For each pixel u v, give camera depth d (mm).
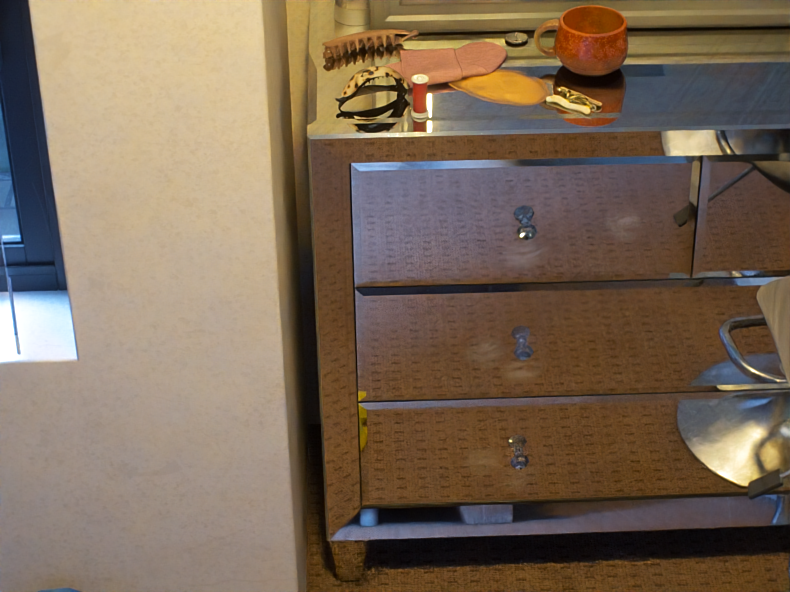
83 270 2263
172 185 2197
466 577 2905
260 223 2233
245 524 2511
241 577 2568
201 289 2285
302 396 2987
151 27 2076
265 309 2306
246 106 2139
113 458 2437
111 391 2372
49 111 2133
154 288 2282
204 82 2119
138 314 2304
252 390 2379
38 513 2489
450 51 2576
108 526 2506
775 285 2185
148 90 2123
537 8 2623
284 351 2391
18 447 2421
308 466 3124
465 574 2910
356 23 2656
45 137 2326
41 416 2392
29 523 2499
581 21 2561
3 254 2289
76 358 2344
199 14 2069
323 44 2572
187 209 2218
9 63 2271
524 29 2635
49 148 2162
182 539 2524
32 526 2502
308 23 2771
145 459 2439
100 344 2329
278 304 2303
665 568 2915
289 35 2781
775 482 2366
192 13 2068
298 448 2757
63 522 2499
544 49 2539
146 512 2493
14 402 2378
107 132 2152
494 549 2956
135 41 2086
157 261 2259
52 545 2523
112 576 2560
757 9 2633
